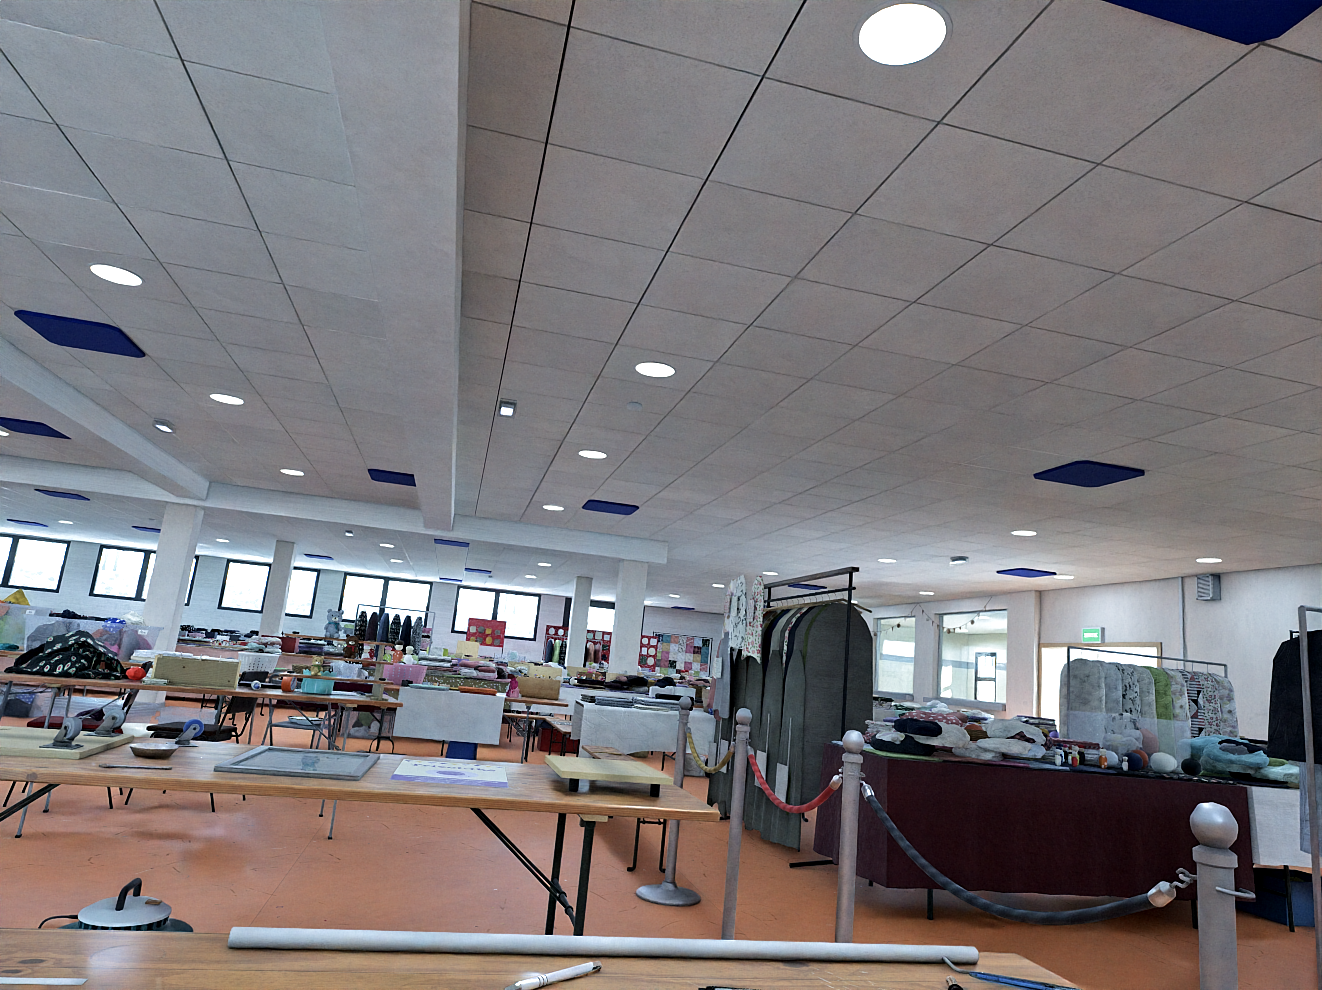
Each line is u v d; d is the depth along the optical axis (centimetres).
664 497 914.3
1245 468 610.4
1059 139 276.6
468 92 281.8
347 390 633.8
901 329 433.0
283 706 1292.1
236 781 190.5
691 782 868.0
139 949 88.4
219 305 490.4
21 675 426.3
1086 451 606.8
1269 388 462.5
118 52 278.9
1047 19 228.8
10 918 306.4
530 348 510.6
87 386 693.4
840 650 554.1
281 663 1258.2
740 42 247.8
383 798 196.4
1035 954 385.0
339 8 215.0
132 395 707.8
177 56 278.0
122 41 273.4
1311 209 300.6
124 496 1073.6
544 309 451.4
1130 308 386.9
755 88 269.5
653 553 1217.4
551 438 714.8
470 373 567.5
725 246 366.6
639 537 1213.8
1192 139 270.4
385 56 231.0
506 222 364.3
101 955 85.9
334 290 453.3
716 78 263.8
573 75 268.7
